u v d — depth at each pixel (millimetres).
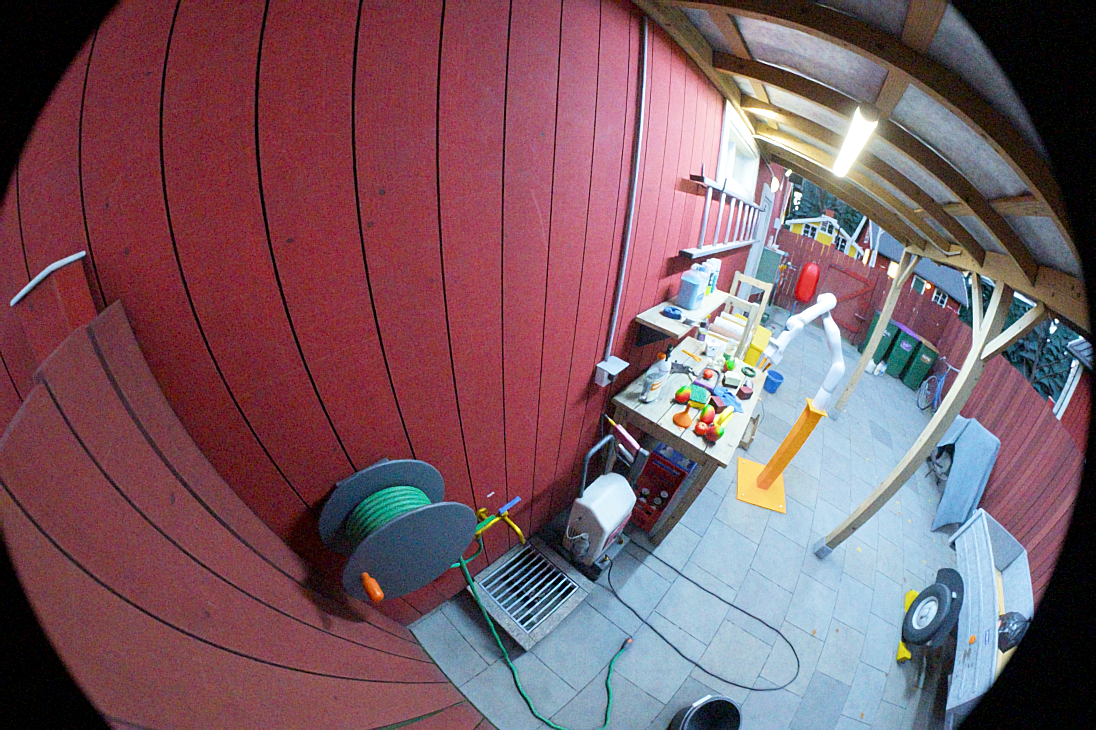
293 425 457
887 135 400
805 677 687
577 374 1108
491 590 1377
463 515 624
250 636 181
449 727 450
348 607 625
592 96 570
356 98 293
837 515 1560
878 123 404
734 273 2534
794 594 1164
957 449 1055
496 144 495
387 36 254
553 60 453
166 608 85
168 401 261
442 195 482
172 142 135
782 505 1731
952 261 647
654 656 1050
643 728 720
